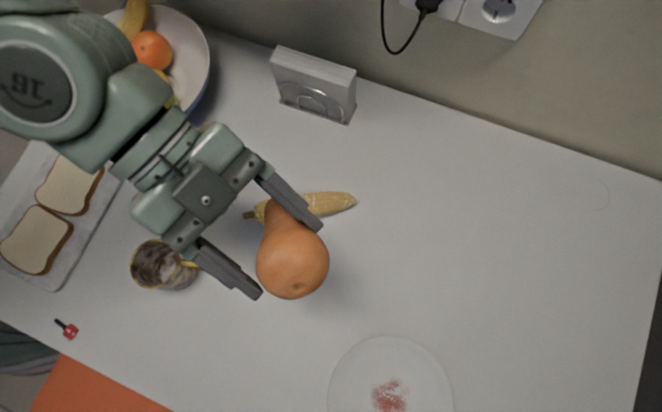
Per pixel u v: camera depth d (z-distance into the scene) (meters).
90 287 0.697
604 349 0.628
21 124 0.229
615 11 0.459
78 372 0.918
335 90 0.661
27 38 0.208
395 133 0.750
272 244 0.332
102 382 0.911
